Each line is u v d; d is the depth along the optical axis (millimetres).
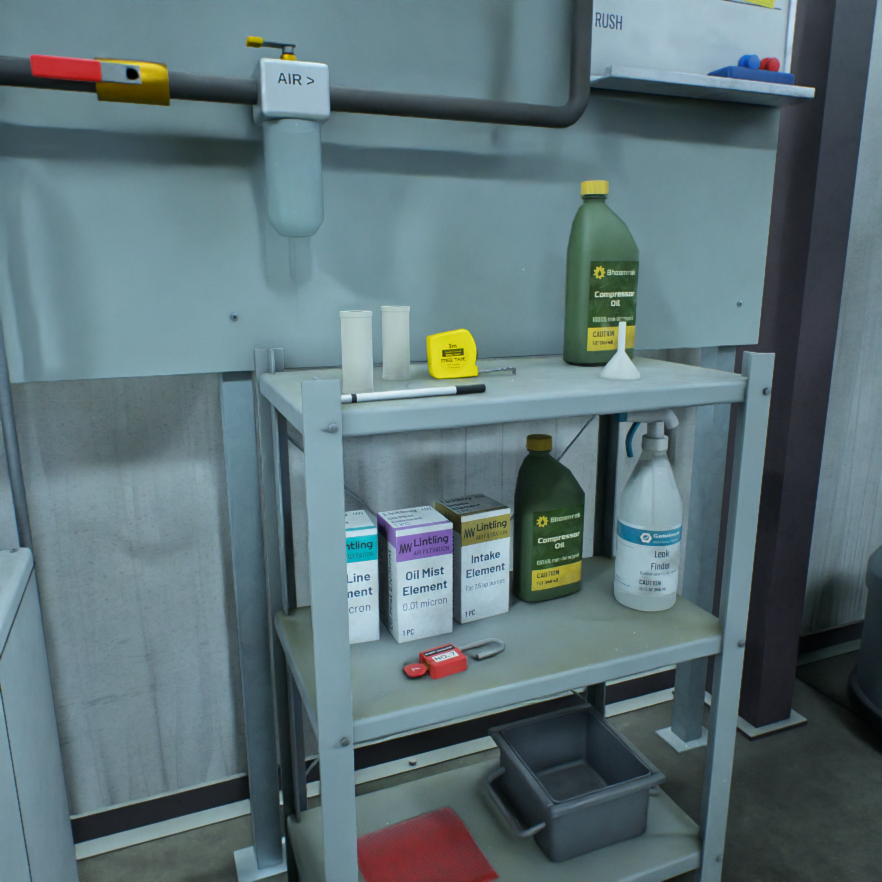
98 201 833
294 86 786
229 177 879
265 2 853
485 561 957
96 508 1080
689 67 1068
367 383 763
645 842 1022
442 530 900
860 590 1788
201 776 1243
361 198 943
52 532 1066
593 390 781
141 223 854
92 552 1092
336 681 729
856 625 1799
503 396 745
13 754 607
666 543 967
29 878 622
